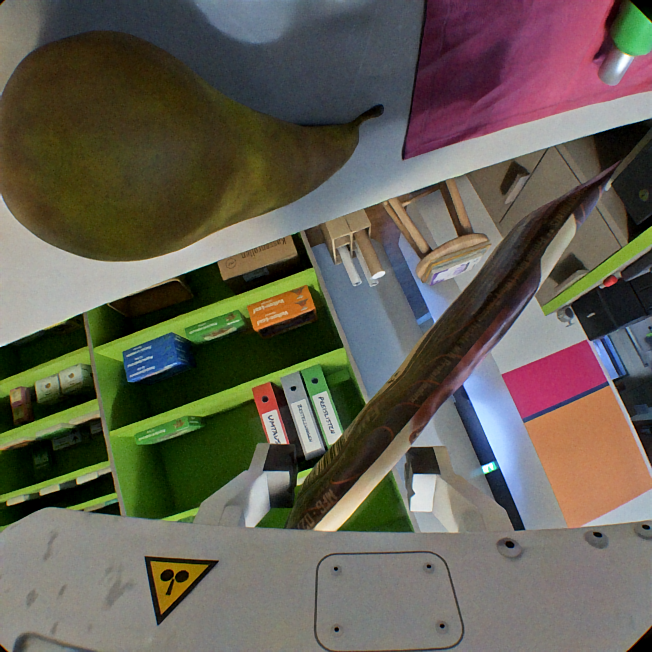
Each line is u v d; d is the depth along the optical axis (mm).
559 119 211
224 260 1648
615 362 8339
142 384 1823
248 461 1709
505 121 197
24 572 84
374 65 141
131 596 80
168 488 1694
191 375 1844
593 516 1558
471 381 2199
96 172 77
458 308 137
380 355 2072
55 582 82
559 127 219
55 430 1555
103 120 75
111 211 83
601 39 154
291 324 1688
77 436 1694
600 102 203
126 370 1577
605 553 83
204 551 92
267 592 82
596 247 849
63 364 1584
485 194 1248
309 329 1854
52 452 1798
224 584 84
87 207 81
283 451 141
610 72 158
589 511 1566
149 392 1839
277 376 1421
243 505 124
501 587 80
